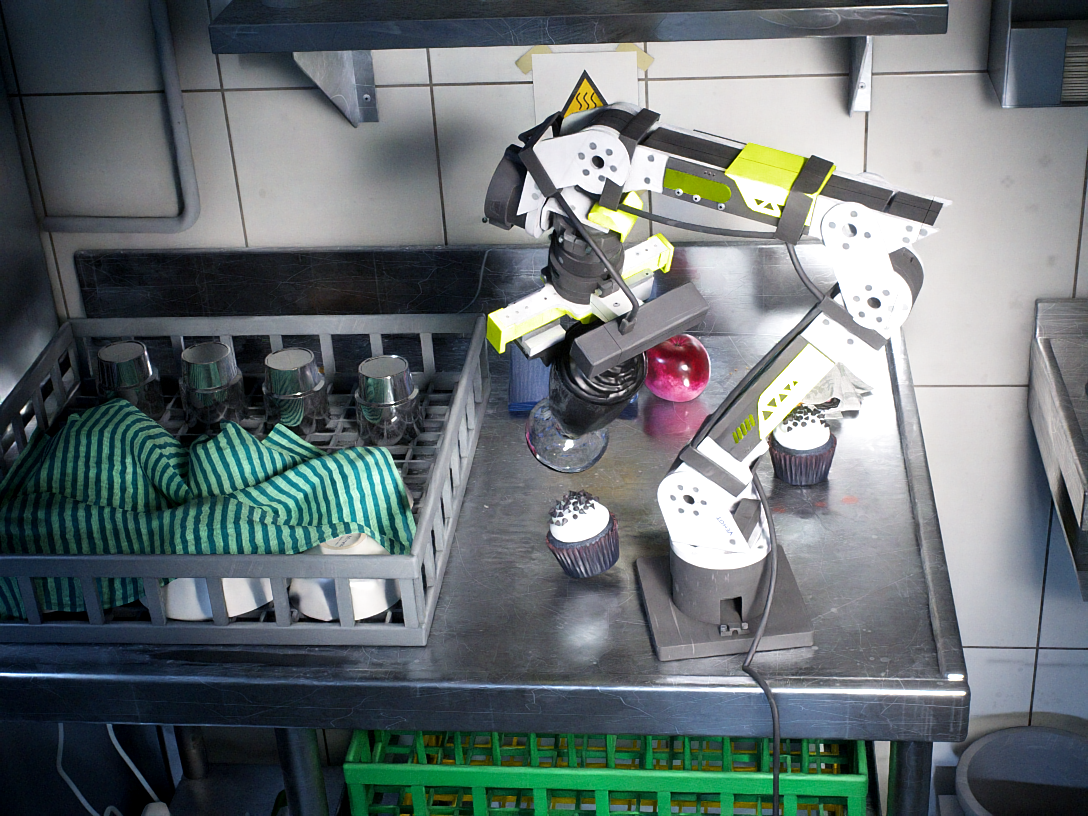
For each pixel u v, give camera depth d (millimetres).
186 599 1559
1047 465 1921
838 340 1342
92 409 1793
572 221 1367
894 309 1306
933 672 1451
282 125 1983
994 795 2246
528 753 1737
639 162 1332
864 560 1605
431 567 1562
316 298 2073
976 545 2168
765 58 1883
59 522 1603
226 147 2004
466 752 1746
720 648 1485
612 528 1584
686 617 1515
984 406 2069
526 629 1540
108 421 1767
